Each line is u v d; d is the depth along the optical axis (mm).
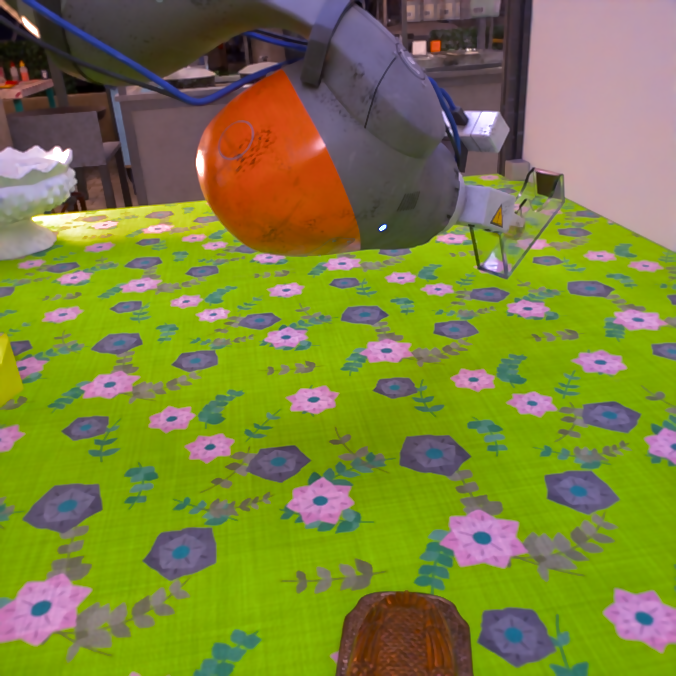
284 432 586
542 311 787
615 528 457
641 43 964
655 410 585
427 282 893
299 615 405
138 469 549
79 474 547
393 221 475
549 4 1218
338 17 402
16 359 750
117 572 446
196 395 654
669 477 502
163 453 567
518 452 541
